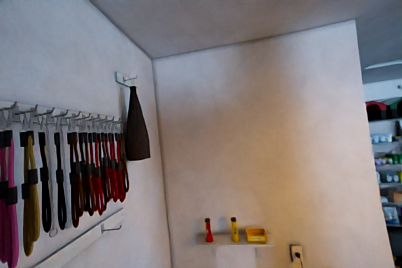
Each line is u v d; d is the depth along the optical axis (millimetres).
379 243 1476
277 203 1609
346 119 1528
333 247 1528
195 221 1734
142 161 1429
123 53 1331
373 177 1488
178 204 1766
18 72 657
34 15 740
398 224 3762
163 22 1292
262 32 1558
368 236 1488
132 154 1147
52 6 821
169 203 1782
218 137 1711
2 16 640
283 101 1617
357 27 1671
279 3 1230
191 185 1747
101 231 917
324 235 1541
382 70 3222
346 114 1529
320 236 1546
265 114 1642
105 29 1158
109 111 1106
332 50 1557
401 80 4044
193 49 1724
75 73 891
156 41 1521
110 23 1218
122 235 1098
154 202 1548
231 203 1679
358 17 1518
